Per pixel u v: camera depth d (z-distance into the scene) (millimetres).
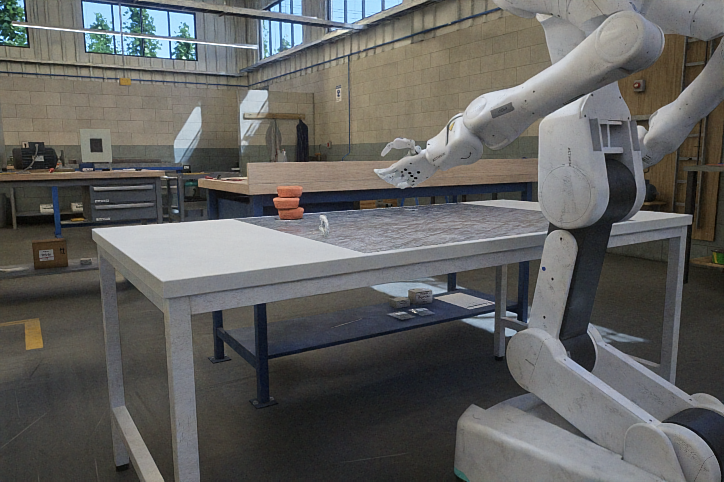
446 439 1991
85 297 4056
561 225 1251
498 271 2683
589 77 989
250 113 10233
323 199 2320
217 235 1546
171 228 1705
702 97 1291
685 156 4915
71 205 8656
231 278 1054
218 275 1040
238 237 1504
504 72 6644
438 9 7550
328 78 10302
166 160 9579
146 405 2285
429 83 7844
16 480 1762
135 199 4116
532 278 4544
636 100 5255
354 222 1810
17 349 2967
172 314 1012
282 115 10562
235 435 2033
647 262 5163
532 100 1069
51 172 3986
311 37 10717
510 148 6665
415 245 1342
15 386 2486
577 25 1018
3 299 4019
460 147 1181
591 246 1286
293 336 2553
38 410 2248
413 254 1288
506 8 1105
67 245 6462
